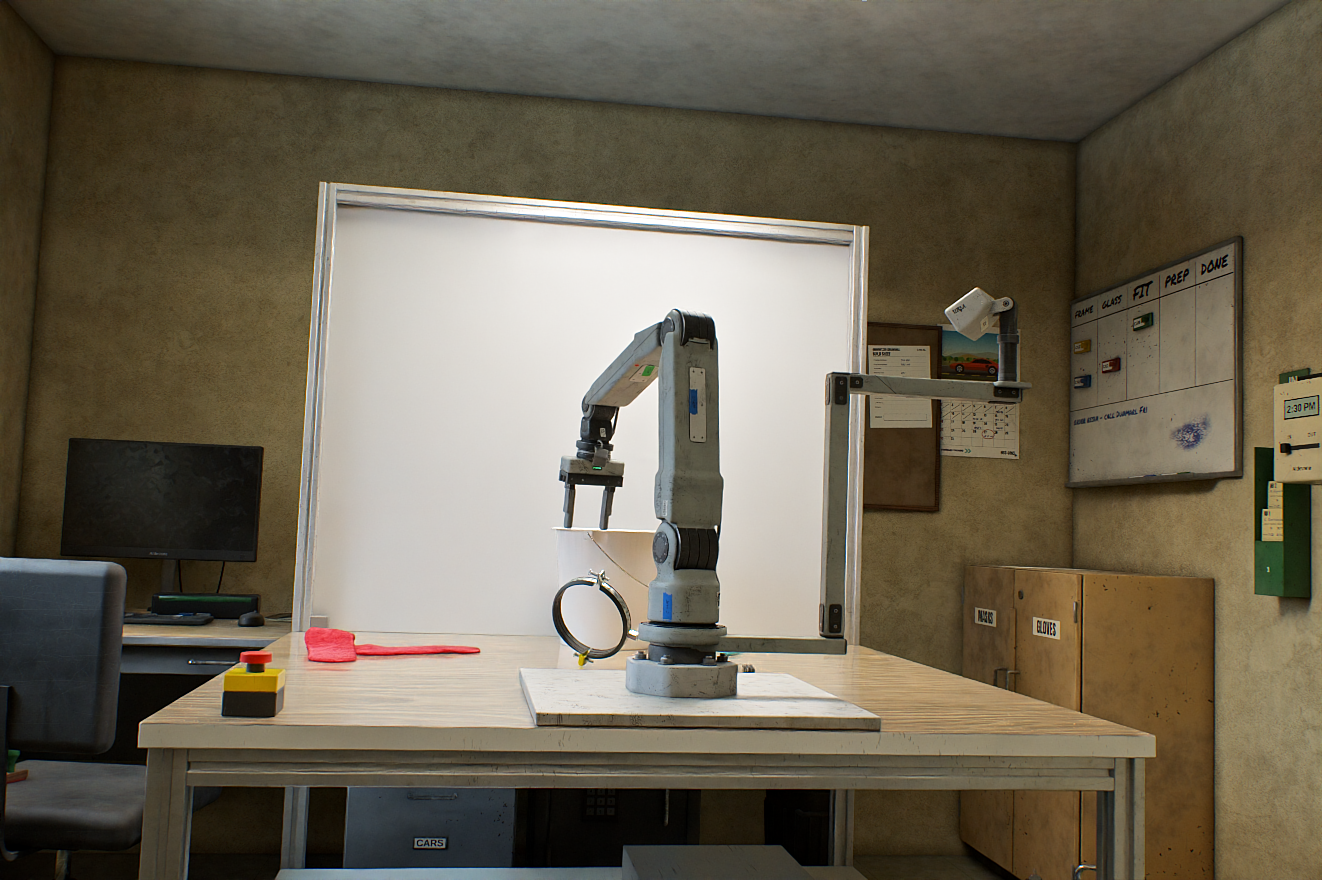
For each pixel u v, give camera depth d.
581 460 2.109
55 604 2.113
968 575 3.831
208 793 2.490
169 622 2.984
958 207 3.997
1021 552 3.936
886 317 3.934
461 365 2.820
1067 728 1.675
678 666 1.712
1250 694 3.004
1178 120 3.456
